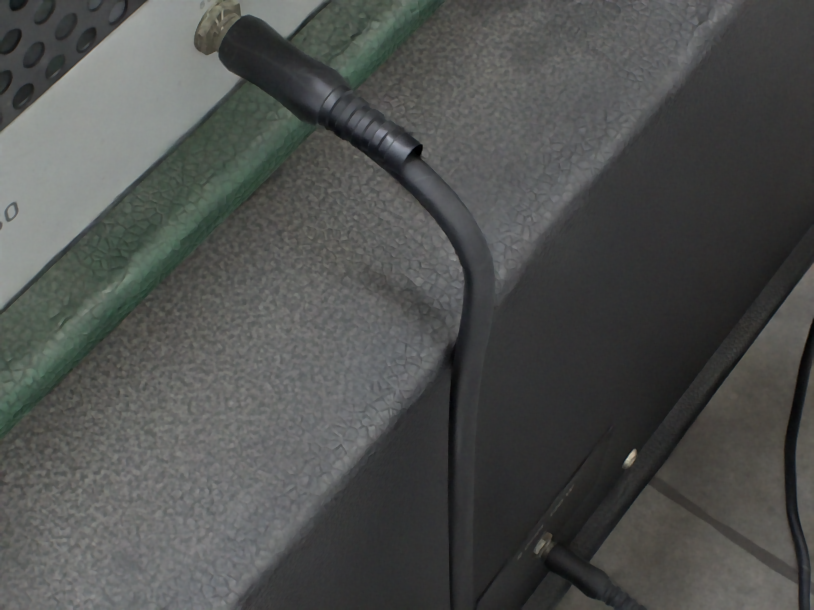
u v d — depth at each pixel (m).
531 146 0.509
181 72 0.443
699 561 1.096
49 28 0.370
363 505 0.547
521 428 0.689
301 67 0.429
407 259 0.490
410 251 0.491
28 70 0.373
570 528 0.962
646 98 0.519
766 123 0.759
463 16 0.529
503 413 0.644
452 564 0.598
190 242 0.464
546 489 0.821
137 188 0.462
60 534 0.450
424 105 0.514
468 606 0.630
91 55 0.404
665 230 0.706
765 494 1.117
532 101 0.516
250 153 0.470
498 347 0.579
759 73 0.684
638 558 1.095
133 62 0.421
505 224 0.496
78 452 0.461
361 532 0.564
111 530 0.451
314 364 0.475
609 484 0.994
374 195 0.499
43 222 0.431
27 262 0.437
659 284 0.765
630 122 0.515
